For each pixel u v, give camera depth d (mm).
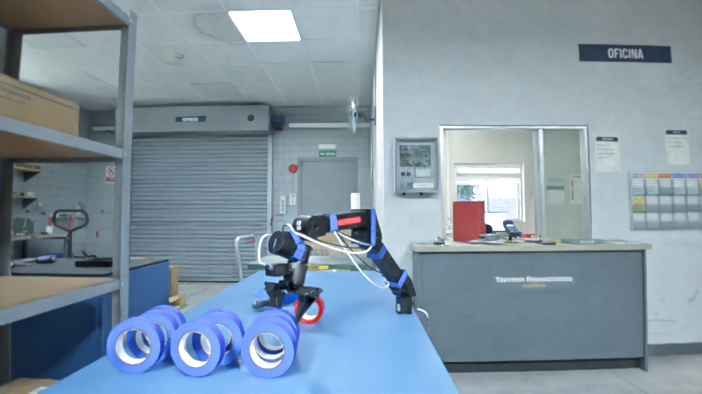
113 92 5389
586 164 2857
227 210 6129
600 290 2541
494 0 2917
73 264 1463
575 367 2569
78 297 914
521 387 2334
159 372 809
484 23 2908
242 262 6084
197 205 6143
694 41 2879
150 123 5860
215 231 6116
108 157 1118
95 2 1007
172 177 6169
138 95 5553
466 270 2561
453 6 2919
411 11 2921
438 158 2861
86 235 6193
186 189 6155
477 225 2875
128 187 1124
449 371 2581
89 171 6246
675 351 2761
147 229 6134
